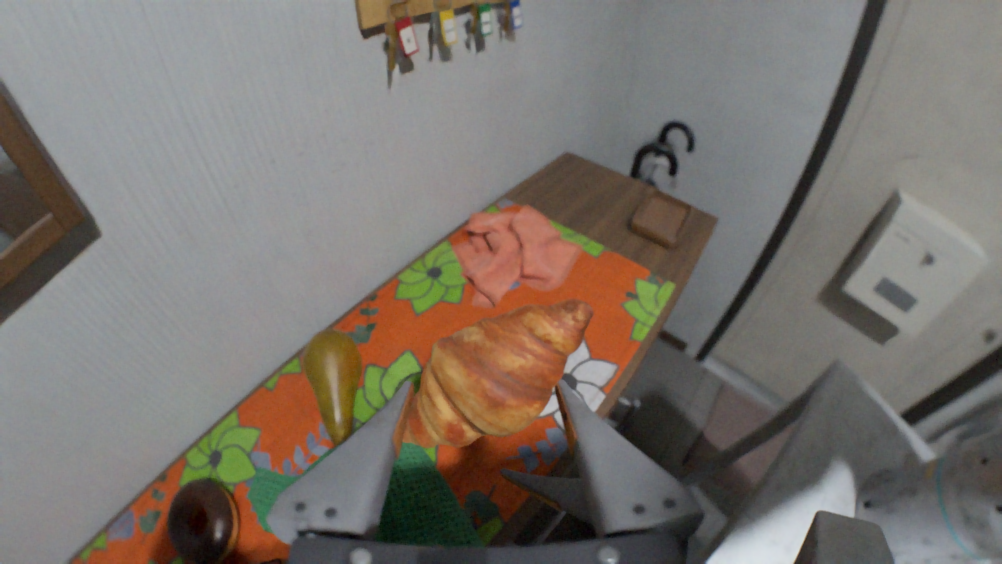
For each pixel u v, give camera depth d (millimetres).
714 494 995
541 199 667
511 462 363
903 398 757
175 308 298
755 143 764
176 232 271
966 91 328
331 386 363
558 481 203
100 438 246
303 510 100
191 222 281
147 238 246
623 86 887
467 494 340
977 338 495
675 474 1065
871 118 531
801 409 491
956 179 424
